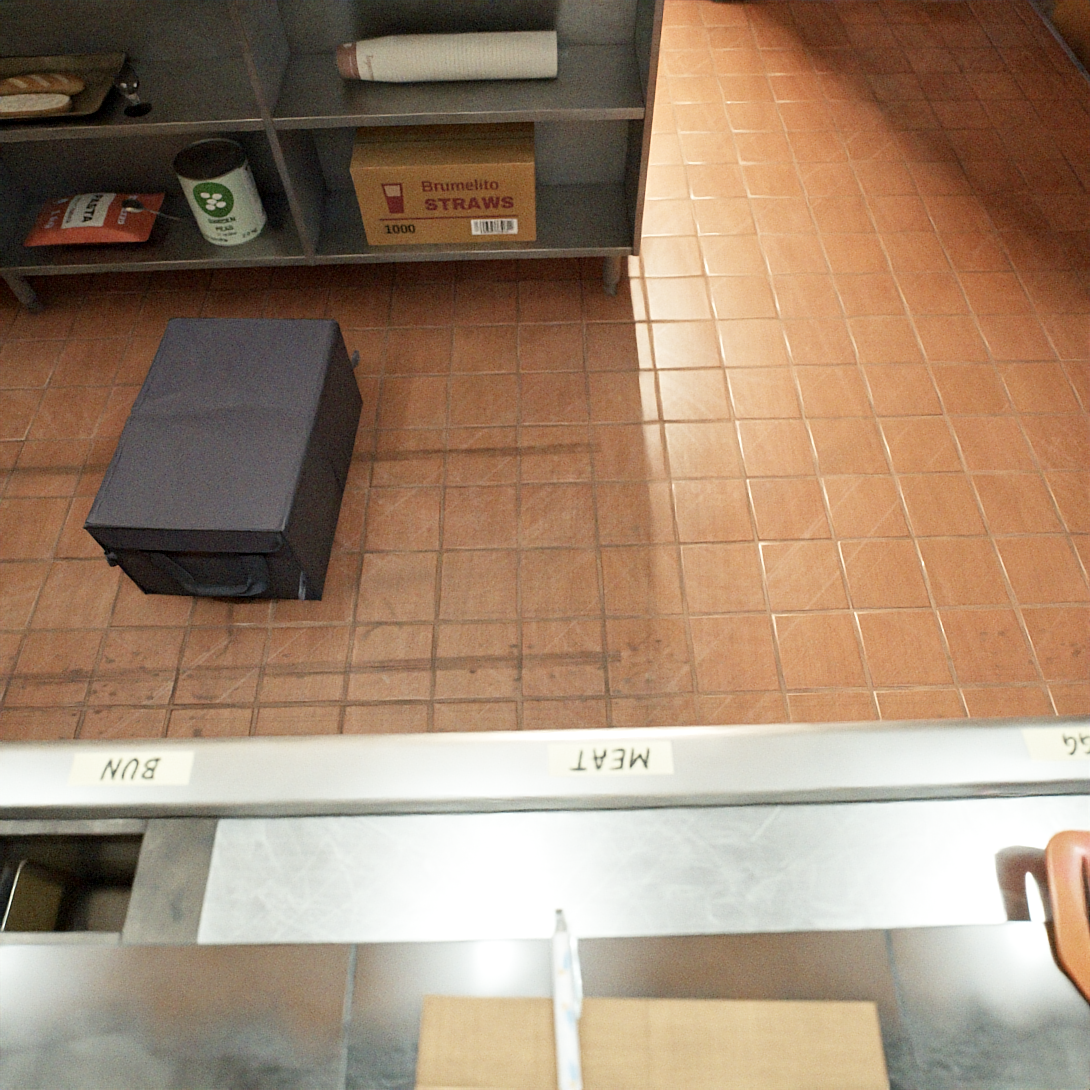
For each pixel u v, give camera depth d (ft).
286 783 1.588
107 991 1.407
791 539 5.413
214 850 1.601
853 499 5.573
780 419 5.970
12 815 1.618
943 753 1.597
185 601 5.232
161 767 1.606
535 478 5.710
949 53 8.697
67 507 5.647
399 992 1.402
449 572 5.317
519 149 5.727
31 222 6.447
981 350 6.311
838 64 8.581
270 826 1.624
